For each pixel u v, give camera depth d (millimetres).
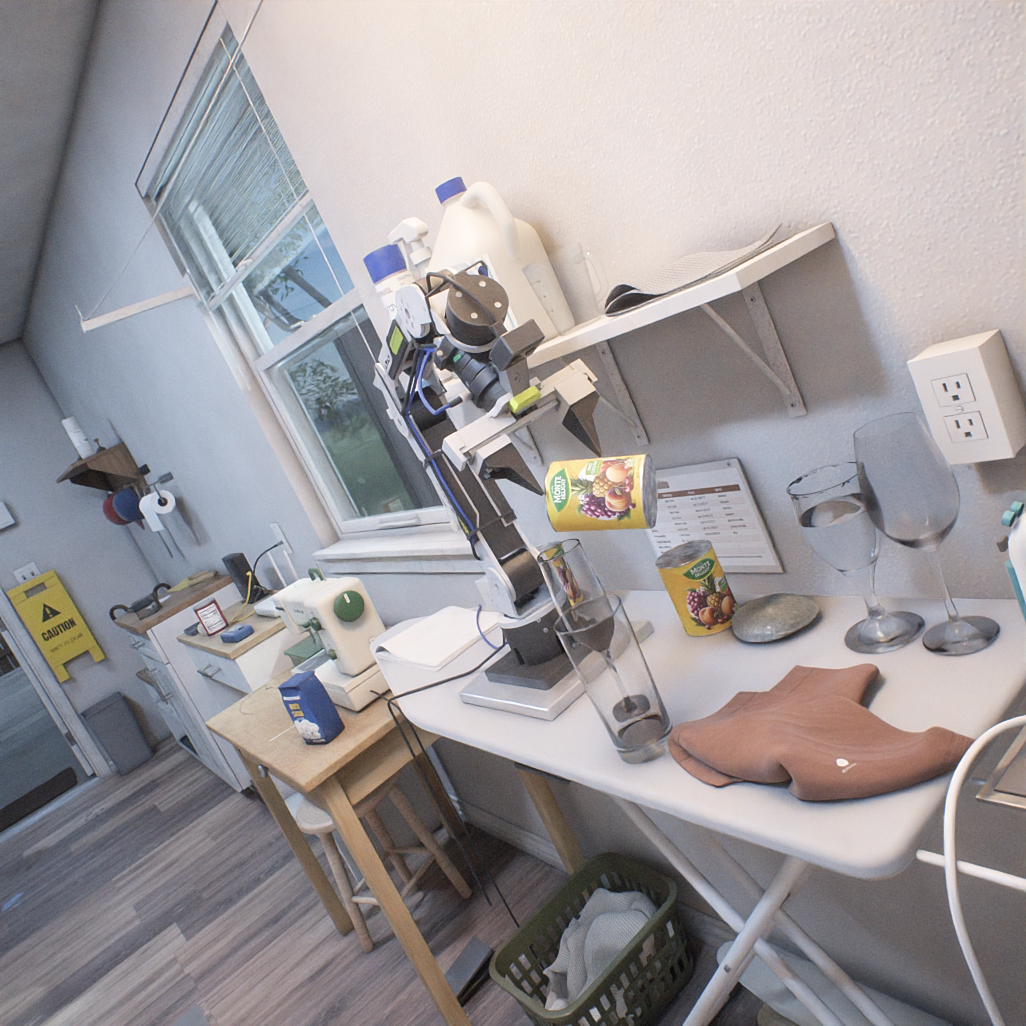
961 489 894
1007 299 773
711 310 928
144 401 3314
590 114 1034
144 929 2928
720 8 850
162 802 4016
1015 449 789
